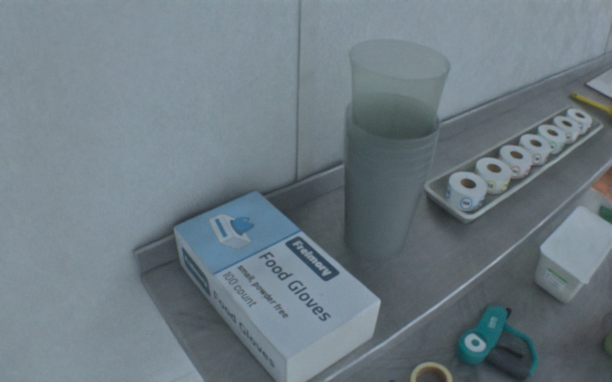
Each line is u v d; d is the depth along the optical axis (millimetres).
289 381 472
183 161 582
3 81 394
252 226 593
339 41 630
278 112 633
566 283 1223
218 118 580
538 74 1044
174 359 770
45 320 564
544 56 1021
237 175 647
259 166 663
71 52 426
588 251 1254
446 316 1250
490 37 840
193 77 530
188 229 586
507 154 803
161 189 582
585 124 921
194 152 585
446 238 683
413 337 1198
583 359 1100
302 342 462
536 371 1088
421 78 776
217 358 520
